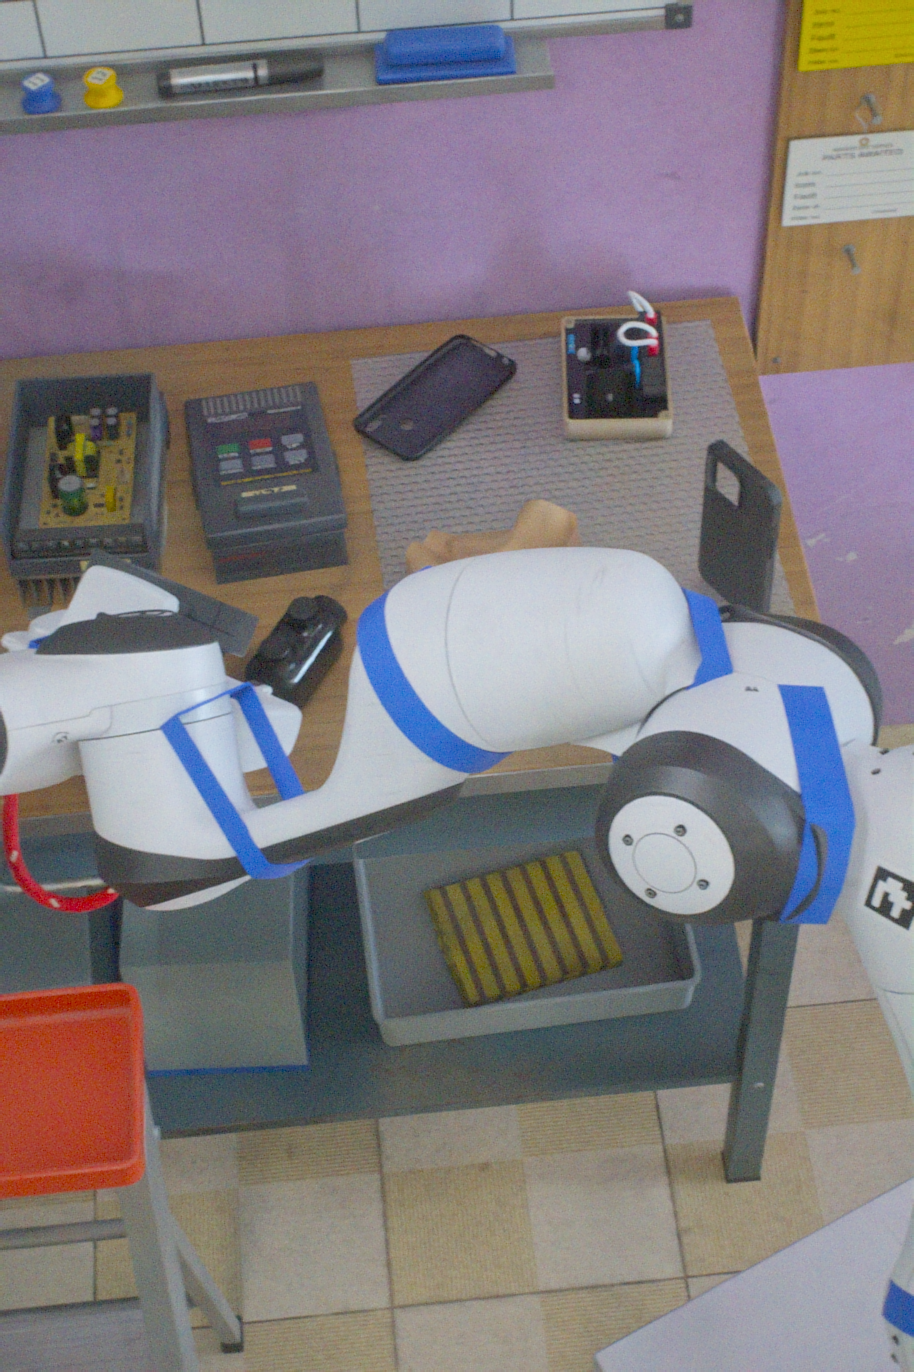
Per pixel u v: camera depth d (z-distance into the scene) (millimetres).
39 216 1987
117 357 2091
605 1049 2295
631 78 1934
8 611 1905
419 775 1280
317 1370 2324
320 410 2008
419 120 1947
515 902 2388
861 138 1975
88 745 1390
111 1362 1615
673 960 2354
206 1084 2283
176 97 1841
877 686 1264
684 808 1134
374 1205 2434
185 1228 2424
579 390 2017
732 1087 2330
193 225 2011
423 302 2106
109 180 1964
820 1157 2454
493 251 2067
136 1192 1474
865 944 1192
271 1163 2468
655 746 1157
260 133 1941
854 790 1174
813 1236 1624
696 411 2027
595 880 2417
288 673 1792
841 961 2604
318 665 1818
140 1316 1635
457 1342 2338
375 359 2080
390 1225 2419
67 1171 1421
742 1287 1602
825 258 2085
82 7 1813
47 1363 1615
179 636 1385
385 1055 2298
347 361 2079
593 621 1190
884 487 2364
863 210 2036
